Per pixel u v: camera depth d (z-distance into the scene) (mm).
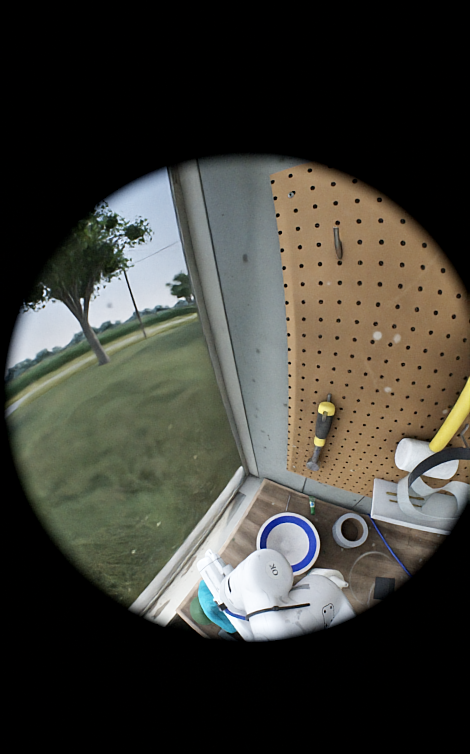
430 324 124
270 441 478
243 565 159
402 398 191
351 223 113
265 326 281
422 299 117
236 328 316
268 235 183
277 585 129
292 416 340
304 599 115
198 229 235
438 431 156
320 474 403
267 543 402
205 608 239
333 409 249
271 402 383
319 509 494
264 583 129
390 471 268
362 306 164
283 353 294
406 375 173
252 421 468
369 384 213
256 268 225
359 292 157
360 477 327
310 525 407
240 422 541
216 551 482
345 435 290
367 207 93
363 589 244
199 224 227
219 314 340
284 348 287
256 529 476
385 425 229
